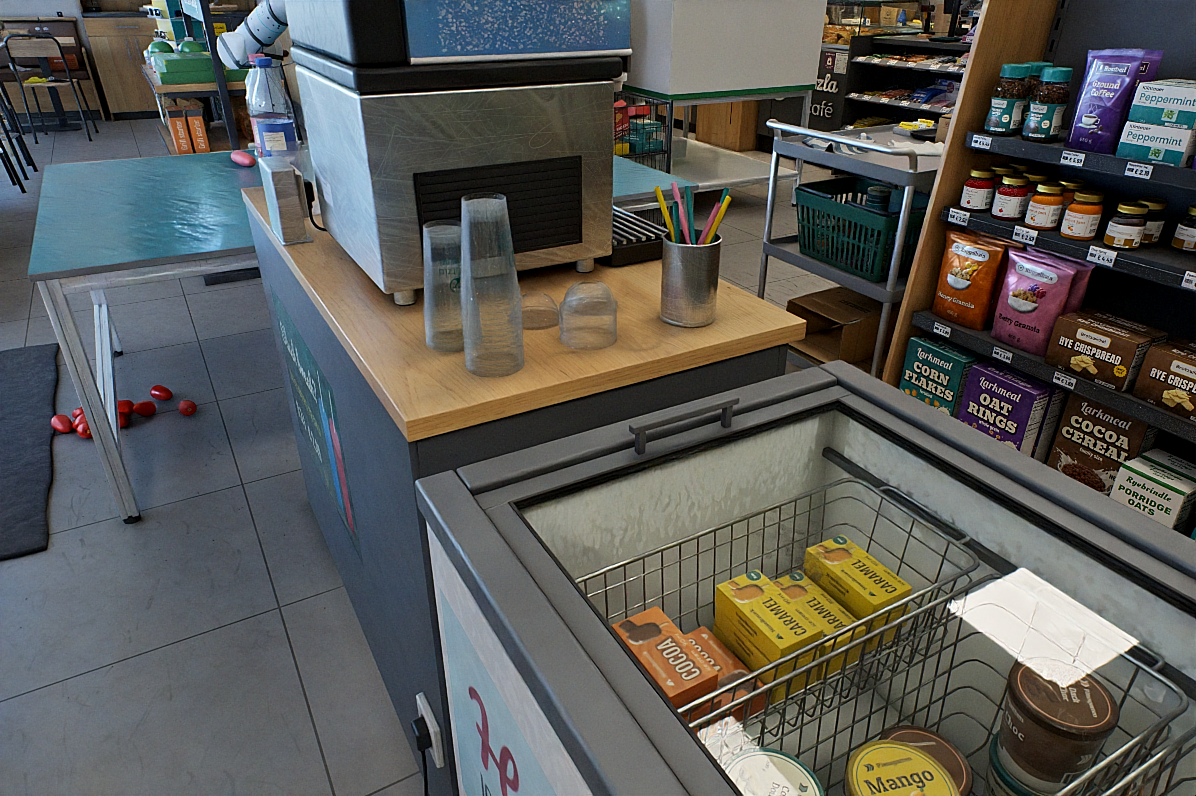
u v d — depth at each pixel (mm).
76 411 2669
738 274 4066
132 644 1817
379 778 1518
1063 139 1997
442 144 1138
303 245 1502
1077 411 2016
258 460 2494
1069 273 1918
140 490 2349
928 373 2270
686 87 4480
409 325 1167
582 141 1246
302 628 1859
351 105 1092
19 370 3026
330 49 1119
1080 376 1921
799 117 6332
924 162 2430
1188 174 1670
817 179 5948
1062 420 2056
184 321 3472
